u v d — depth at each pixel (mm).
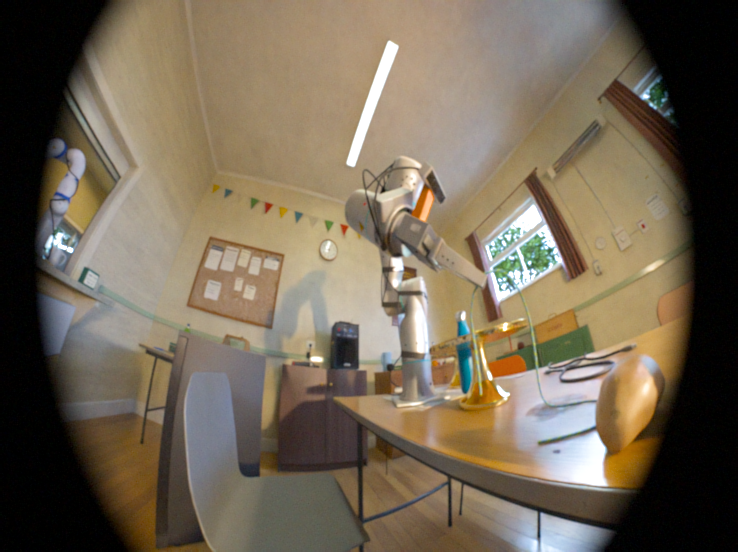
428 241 262
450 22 1098
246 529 200
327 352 2054
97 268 515
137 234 929
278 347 1837
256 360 830
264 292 2003
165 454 319
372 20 1170
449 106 1820
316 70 1534
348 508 345
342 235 2863
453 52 1324
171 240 1478
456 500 672
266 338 1816
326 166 2581
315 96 1768
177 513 246
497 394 299
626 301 639
